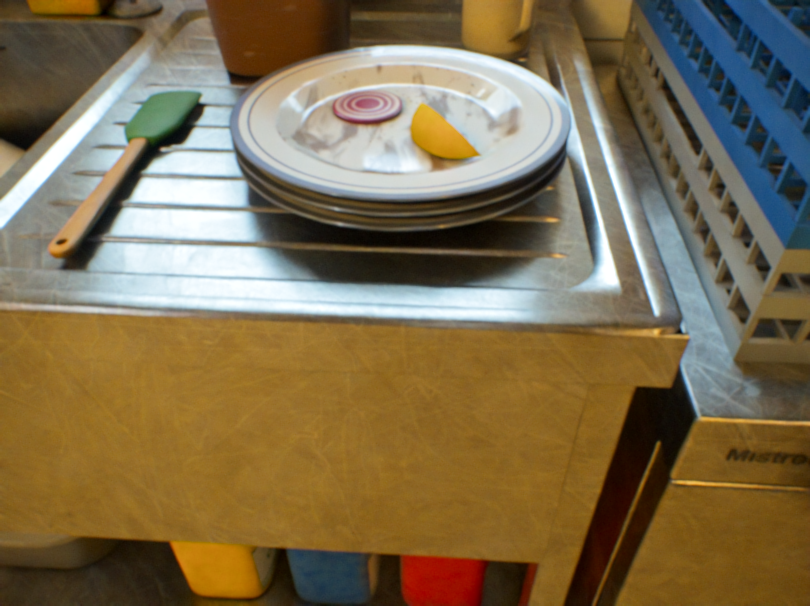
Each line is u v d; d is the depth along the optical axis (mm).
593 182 529
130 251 473
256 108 540
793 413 442
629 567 579
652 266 446
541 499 532
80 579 1012
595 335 403
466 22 721
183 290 431
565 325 403
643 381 426
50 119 901
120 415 495
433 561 874
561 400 453
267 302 420
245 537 603
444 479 523
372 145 521
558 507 567
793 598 587
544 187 490
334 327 412
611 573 637
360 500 550
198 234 489
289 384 460
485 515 553
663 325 402
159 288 432
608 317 408
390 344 419
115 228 495
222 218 504
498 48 716
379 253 471
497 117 554
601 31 890
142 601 986
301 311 413
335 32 672
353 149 516
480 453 498
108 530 610
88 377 469
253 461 523
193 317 415
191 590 998
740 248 479
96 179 547
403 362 429
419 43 774
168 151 583
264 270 456
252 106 542
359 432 490
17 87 876
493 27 703
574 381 431
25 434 519
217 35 679
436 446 495
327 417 481
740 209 476
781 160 482
